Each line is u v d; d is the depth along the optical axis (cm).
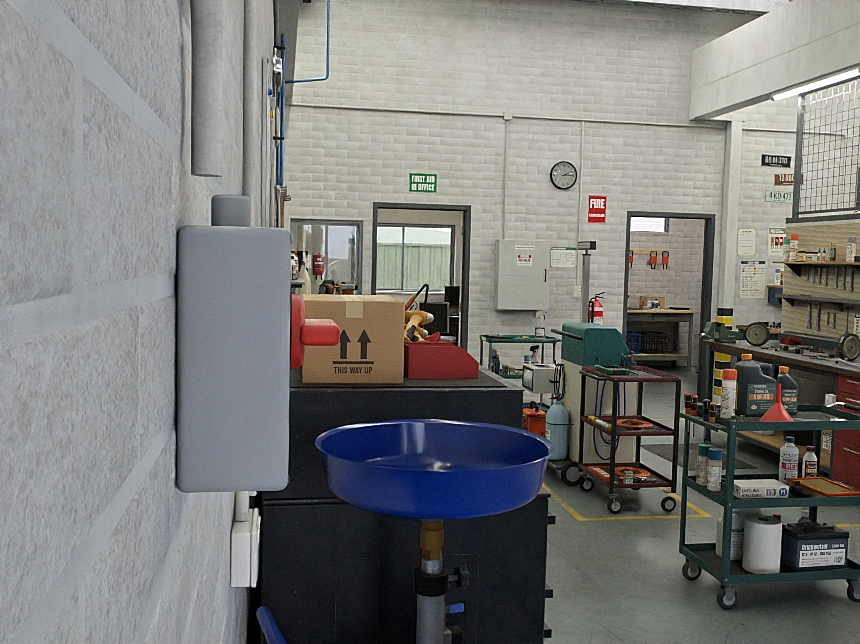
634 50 931.2
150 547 44.5
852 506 567.8
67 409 26.6
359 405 180.0
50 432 24.6
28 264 22.4
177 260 53.6
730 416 408.6
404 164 897.2
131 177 37.7
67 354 26.5
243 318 54.0
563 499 568.2
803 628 374.0
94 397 30.4
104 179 32.0
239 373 54.2
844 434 578.7
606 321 948.6
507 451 162.5
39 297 23.8
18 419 21.6
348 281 867.8
